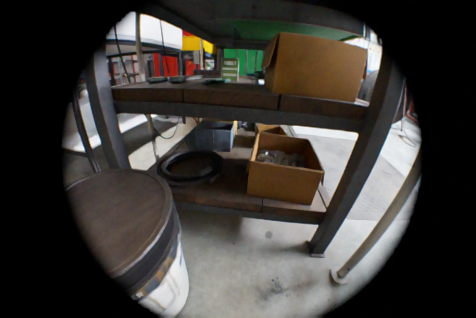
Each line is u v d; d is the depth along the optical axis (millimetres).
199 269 513
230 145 868
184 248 577
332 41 317
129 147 1268
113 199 292
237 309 411
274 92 380
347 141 1646
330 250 591
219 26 990
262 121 408
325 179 1014
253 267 532
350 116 375
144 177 363
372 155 362
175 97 411
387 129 327
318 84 365
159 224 252
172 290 314
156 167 657
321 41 320
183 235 626
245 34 694
